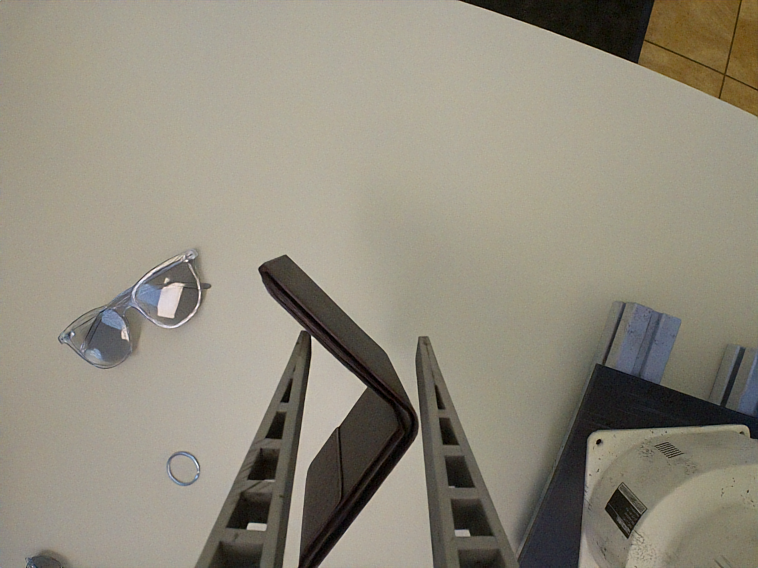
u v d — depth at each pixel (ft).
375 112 1.264
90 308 1.298
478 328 1.254
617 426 1.089
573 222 1.243
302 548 0.580
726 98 3.585
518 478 1.250
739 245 1.223
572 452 1.094
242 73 1.279
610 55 1.237
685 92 1.228
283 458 0.435
